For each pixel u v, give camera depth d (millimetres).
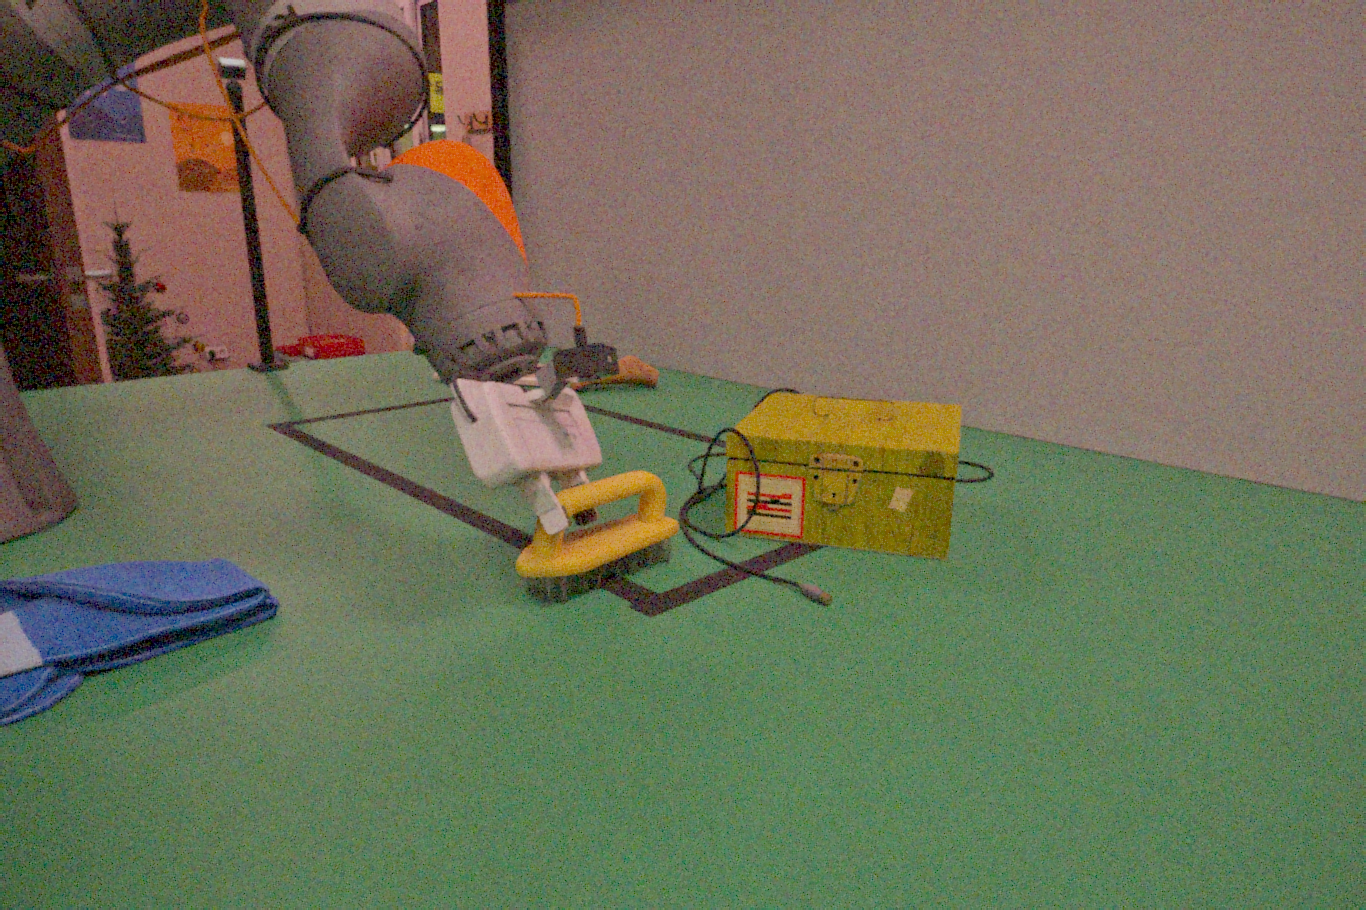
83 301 1892
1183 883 416
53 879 414
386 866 424
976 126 1211
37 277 1870
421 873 420
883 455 793
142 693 574
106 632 600
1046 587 745
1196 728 542
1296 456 1008
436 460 1111
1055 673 606
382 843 439
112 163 4541
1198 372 1066
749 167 1516
